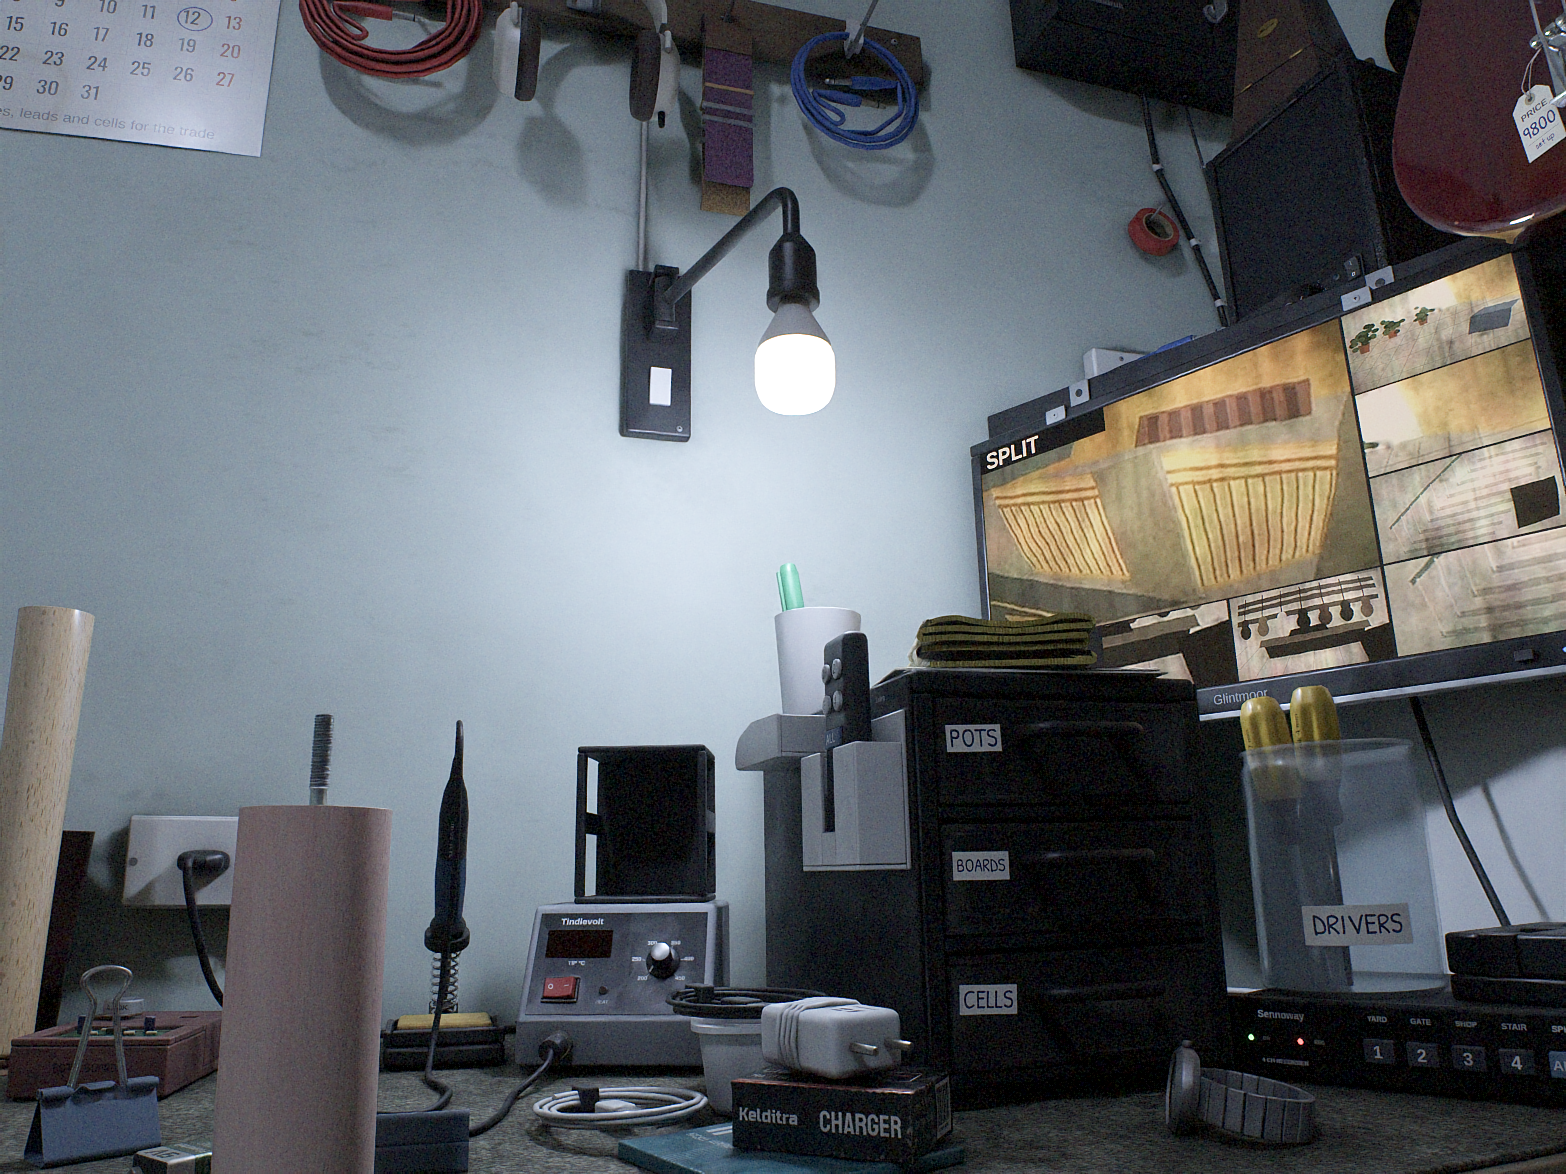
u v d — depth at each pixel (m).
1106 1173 0.440
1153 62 1.310
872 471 1.117
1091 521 1.004
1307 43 1.057
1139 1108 0.555
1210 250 1.337
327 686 0.913
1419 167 0.748
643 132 1.133
